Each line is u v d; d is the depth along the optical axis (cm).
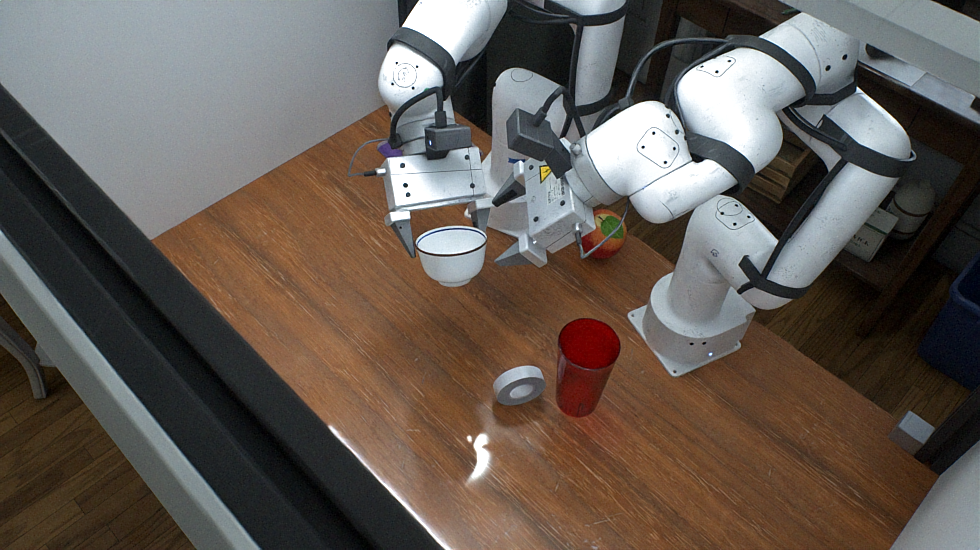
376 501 24.9
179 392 27.1
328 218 136.3
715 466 109.6
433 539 24.3
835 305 238.7
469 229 98.3
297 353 119.2
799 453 111.2
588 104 108.8
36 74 102.2
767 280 94.1
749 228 99.1
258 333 121.2
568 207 82.7
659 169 79.2
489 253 132.4
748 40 81.8
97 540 188.6
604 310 125.8
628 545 102.4
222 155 132.8
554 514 104.7
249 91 129.0
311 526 25.3
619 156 80.4
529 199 87.9
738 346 121.5
